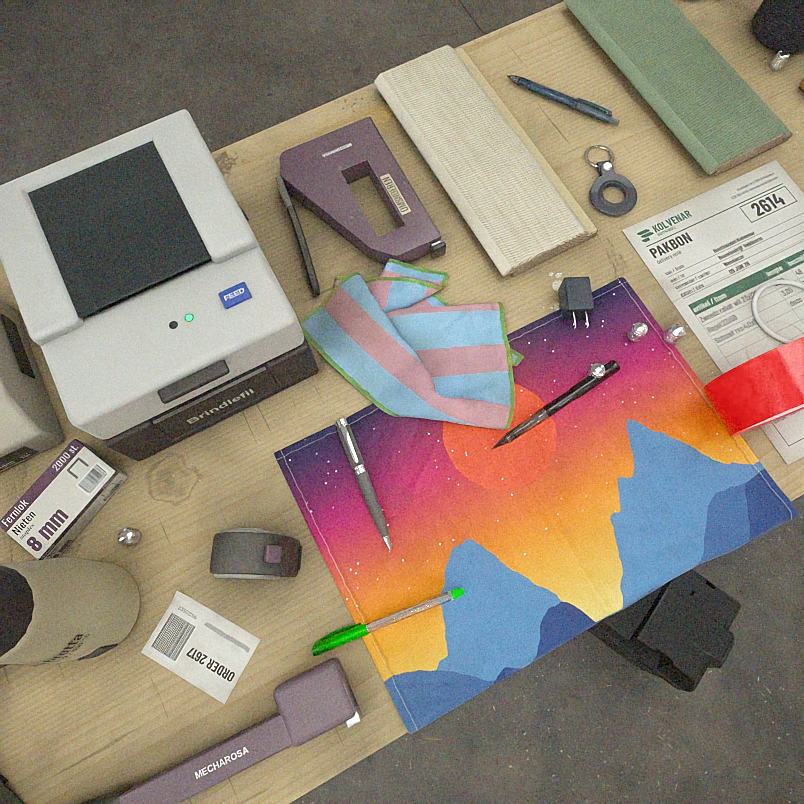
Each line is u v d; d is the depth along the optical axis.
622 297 0.636
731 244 0.656
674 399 0.601
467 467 0.582
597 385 0.598
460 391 0.603
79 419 0.471
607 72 0.731
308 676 0.503
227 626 0.541
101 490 0.556
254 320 0.493
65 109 1.852
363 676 0.528
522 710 1.327
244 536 0.498
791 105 0.713
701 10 0.760
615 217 0.668
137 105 1.854
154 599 0.549
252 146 0.703
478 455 0.585
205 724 0.517
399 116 0.694
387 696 0.523
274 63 1.899
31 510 0.547
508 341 0.622
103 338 0.490
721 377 0.535
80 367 0.482
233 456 0.590
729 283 0.641
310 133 0.708
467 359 0.610
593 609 0.540
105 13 1.972
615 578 0.549
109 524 0.571
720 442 0.587
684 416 0.596
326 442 0.591
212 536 0.566
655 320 0.628
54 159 1.795
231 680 0.527
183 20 1.959
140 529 0.569
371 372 0.605
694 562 0.552
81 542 0.566
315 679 0.502
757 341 0.620
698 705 1.327
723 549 0.556
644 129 0.705
